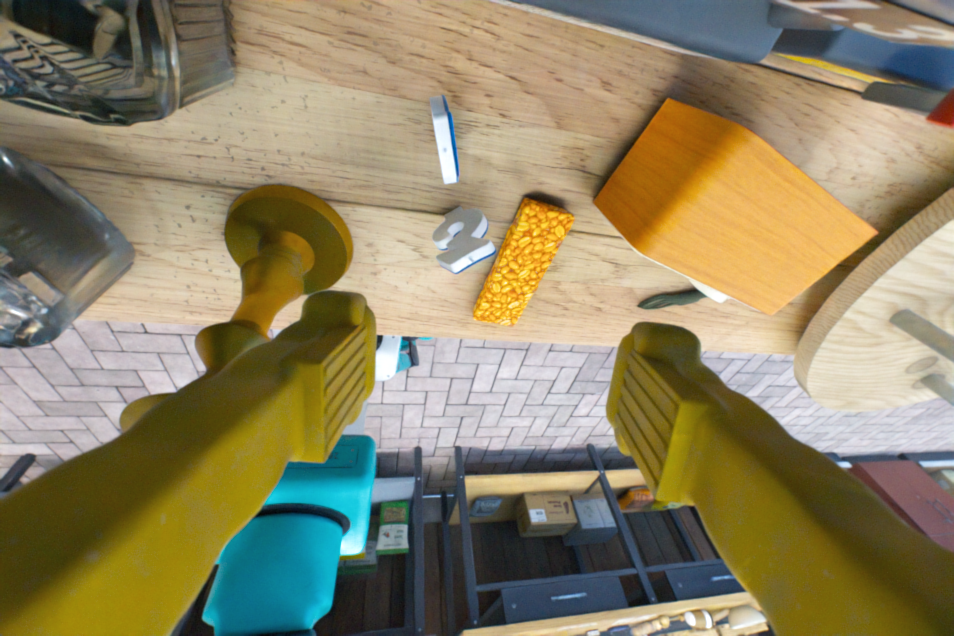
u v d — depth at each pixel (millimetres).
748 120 253
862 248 348
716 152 182
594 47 213
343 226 260
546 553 2335
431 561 2176
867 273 312
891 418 2603
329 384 78
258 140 222
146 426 52
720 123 183
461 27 199
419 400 1739
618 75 224
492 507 2070
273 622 408
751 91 240
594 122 240
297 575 429
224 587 405
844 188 300
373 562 1918
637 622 1712
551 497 2134
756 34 164
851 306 324
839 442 2772
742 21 160
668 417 76
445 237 243
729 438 65
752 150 178
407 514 1936
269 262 218
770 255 225
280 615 412
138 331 1266
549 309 347
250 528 445
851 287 324
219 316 304
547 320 357
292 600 420
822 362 380
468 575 1587
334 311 95
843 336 354
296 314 313
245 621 400
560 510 2087
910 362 404
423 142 235
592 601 1608
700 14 157
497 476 1963
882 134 273
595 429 2147
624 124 244
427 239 281
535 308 344
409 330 342
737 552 58
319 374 74
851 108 256
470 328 351
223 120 213
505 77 217
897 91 179
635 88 230
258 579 415
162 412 55
